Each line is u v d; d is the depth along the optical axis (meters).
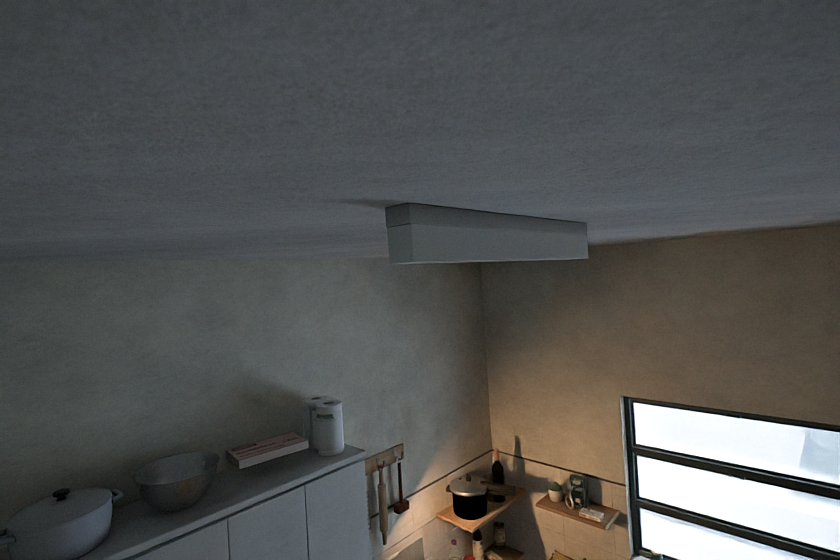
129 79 0.237
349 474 1.811
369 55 0.226
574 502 2.544
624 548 2.467
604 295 2.507
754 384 2.049
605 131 0.377
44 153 0.351
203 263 1.748
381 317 2.399
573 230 1.084
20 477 1.333
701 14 0.206
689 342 2.225
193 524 1.379
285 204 0.635
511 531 2.966
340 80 0.253
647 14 0.204
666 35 0.223
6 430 1.316
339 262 2.220
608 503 2.521
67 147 0.340
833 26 0.224
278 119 0.307
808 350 1.918
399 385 2.467
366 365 2.307
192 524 1.377
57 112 0.275
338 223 0.877
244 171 0.440
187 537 1.365
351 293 2.263
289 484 1.618
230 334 1.809
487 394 3.055
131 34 0.196
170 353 1.645
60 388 1.411
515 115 0.326
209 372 1.741
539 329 2.788
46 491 1.373
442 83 0.264
